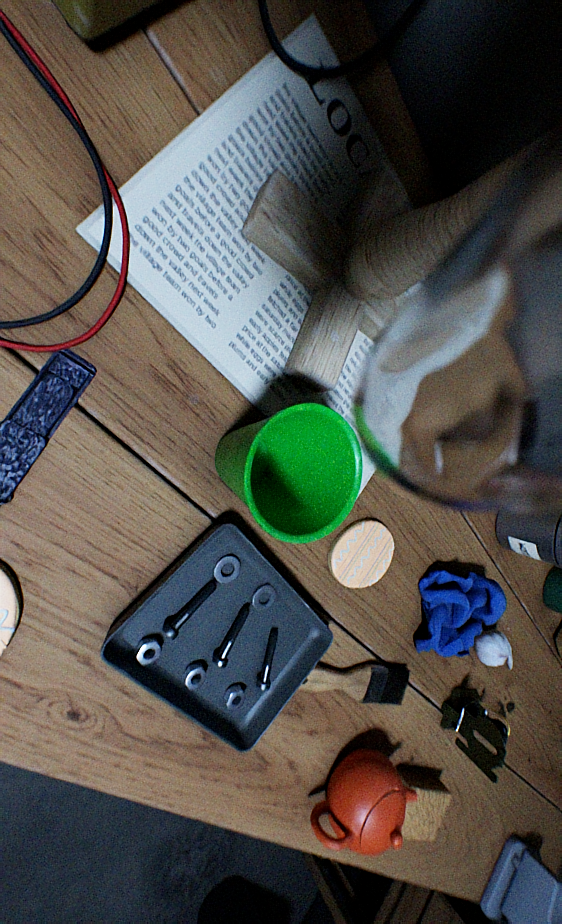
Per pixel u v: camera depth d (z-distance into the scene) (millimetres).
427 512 426
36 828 1052
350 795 354
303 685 343
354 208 303
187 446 273
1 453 213
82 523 242
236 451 217
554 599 587
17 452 217
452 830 539
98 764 265
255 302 284
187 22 241
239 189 268
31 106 206
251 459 187
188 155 248
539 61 275
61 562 239
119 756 272
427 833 451
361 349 344
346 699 391
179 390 265
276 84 273
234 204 267
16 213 207
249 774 336
